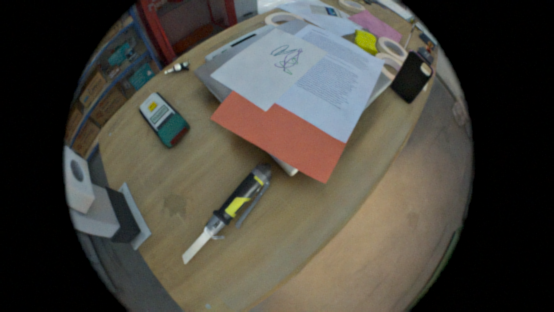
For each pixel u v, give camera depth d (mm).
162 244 311
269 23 477
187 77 445
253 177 323
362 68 347
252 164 358
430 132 1346
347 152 359
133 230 288
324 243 305
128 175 361
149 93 439
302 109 314
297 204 331
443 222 1055
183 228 322
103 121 1349
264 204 333
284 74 341
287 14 497
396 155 352
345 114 308
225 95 332
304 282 1035
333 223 316
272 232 316
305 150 290
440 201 1125
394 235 1090
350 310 925
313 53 361
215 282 287
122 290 950
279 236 313
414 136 1337
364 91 322
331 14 539
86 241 898
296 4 570
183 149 375
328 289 1005
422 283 883
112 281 967
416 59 283
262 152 366
